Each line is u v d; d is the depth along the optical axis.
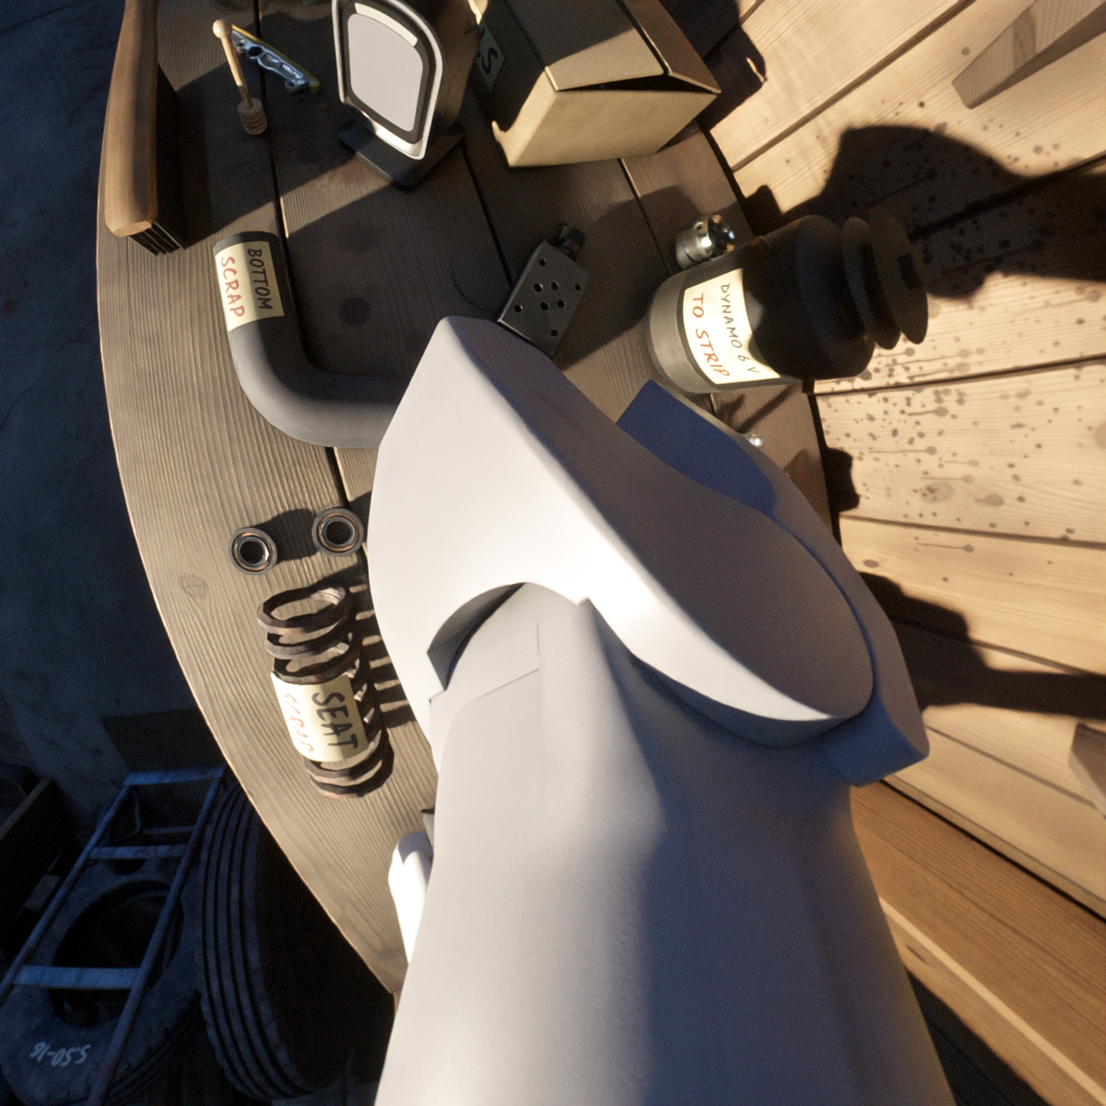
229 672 0.187
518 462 0.059
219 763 0.655
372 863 0.142
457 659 0.066
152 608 0.792
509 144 0.308
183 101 0.298
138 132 0.216
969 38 0.123
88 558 0.792
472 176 0.327
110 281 0.248
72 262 1.017
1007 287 0.136
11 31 1.205
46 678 0.622
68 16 1.273
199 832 0.410
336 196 0.296
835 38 0.228
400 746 0.187
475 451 0.069
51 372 0.917
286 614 0.209
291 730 0.149
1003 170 0.127
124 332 0.241
